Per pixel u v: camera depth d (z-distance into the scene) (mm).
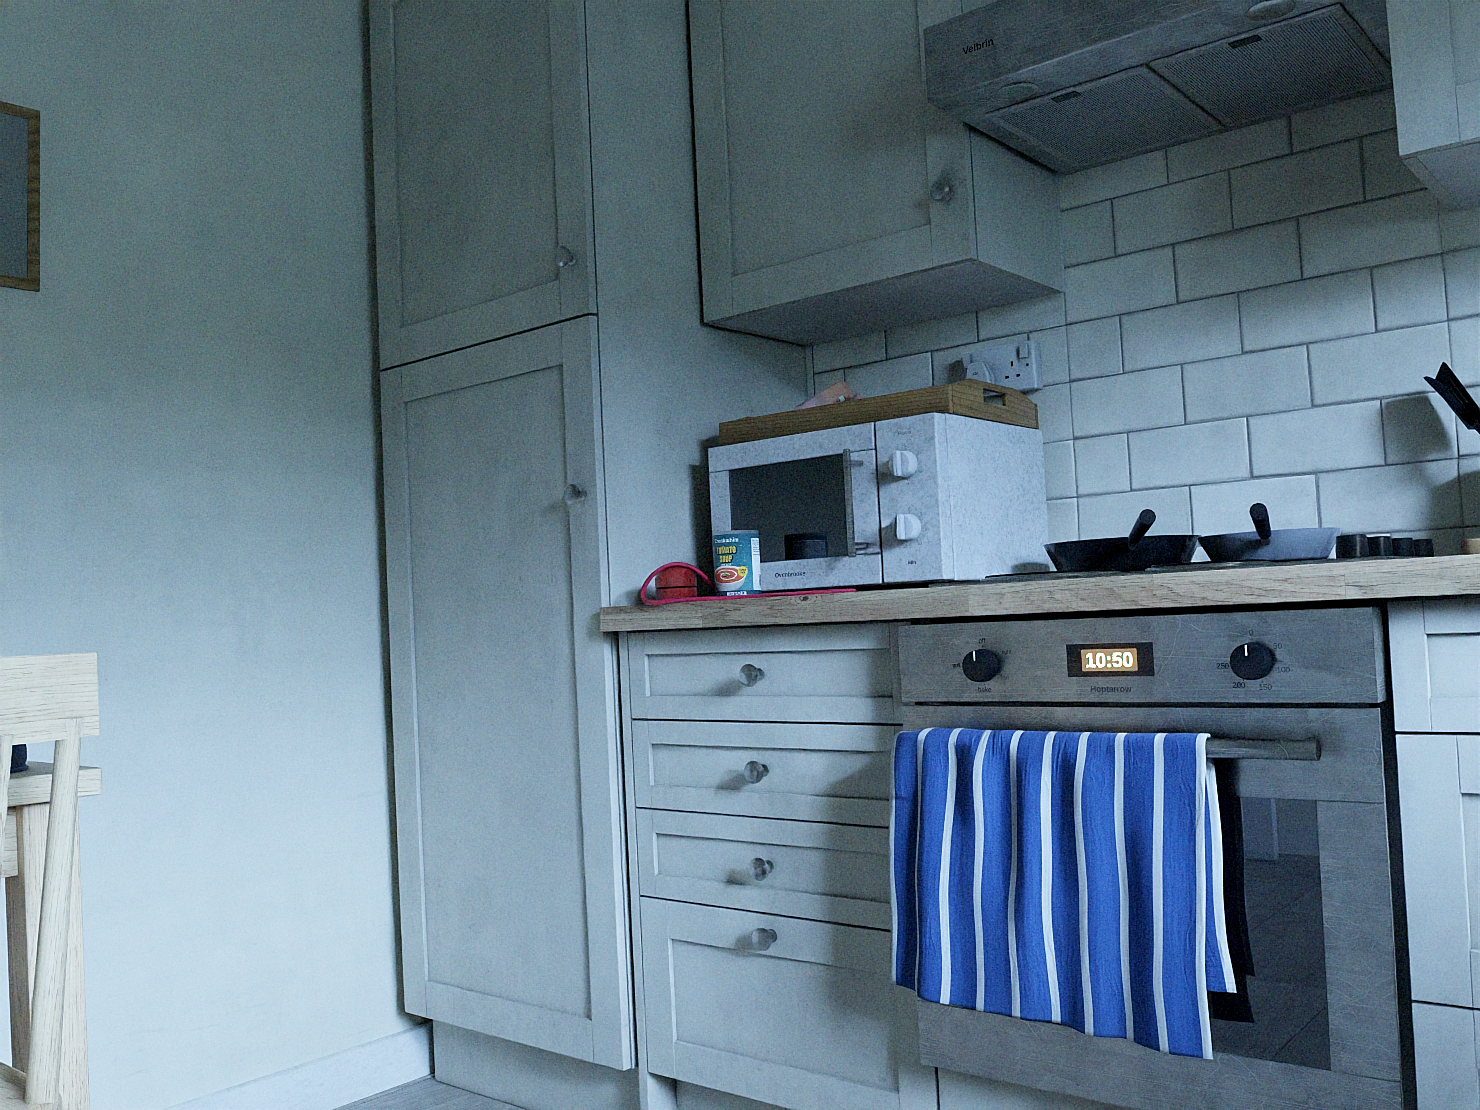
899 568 1969
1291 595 1393
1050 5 1749
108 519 2135
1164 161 2119
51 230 2091
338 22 2548
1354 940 1347
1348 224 1934
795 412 2139
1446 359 1847
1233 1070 1427
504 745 2276
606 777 2099
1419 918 1344
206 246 2302
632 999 2098
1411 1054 1366
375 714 2514
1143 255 2141
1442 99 1554
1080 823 1473
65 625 2070
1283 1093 1392
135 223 2202
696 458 2311
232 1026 2241
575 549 2148
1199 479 2080
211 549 2273
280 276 2414
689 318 2321
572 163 2156
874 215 2100
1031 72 1783
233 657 2292
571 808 2164
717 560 2035
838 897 1828
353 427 2518
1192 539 1910
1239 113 1952
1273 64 1773
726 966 1971
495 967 2291
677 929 2025
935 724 1677
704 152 2327
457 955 2361
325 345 2481
